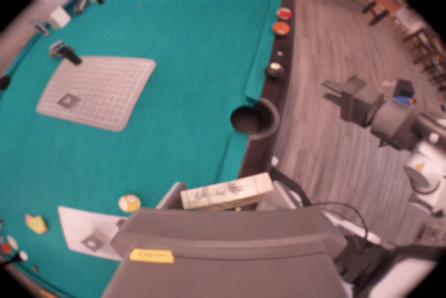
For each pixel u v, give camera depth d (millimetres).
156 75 468
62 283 360
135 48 471
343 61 1392
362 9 1655
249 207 420
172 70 473
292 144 1259
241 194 116
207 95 474
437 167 114
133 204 389
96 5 477
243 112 604
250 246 57
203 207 129
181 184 139
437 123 106
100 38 465
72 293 356
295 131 1270
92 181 429
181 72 474
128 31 475
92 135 440
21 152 406
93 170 432
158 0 498
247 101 481
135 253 51
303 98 1301
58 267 373
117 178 437
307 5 1468
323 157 1273
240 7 520
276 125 436
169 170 450
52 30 449
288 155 1250
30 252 361
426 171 125
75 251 396
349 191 1272
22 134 412
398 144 175
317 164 1264
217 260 50
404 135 160
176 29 488
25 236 370
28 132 416
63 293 333
